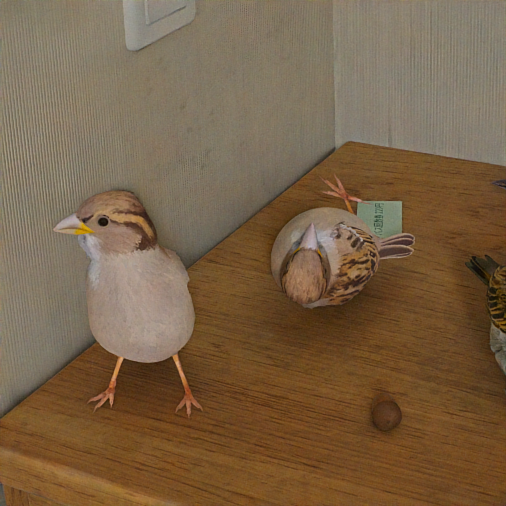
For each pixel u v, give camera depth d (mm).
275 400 689
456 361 716
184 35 818
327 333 749
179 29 812
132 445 656
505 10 933
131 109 781
